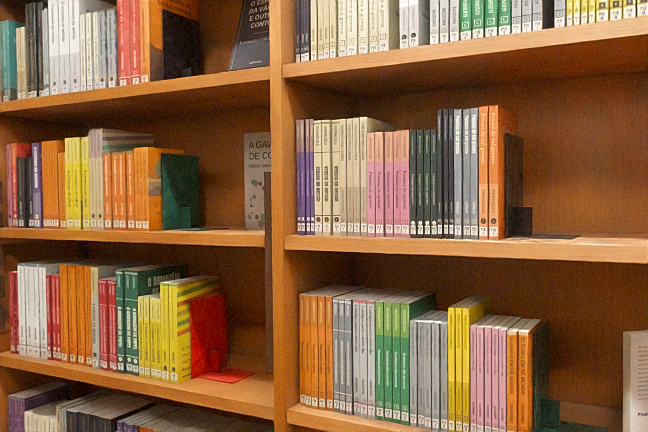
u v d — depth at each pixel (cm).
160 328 132.9
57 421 150.5
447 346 102.3
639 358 93.8
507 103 121.1
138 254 170.8
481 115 97.9
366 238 105.3
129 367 138.5
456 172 100.2
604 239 96.6
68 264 150.7
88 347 144.6
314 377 114.3
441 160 101.3
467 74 110.7
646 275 110.3
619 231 112.2
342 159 110.4
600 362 114.4
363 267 137.4
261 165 134.4
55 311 150.1
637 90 110.0
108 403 152.8
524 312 120.8
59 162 147.2
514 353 96.6
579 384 116.3
